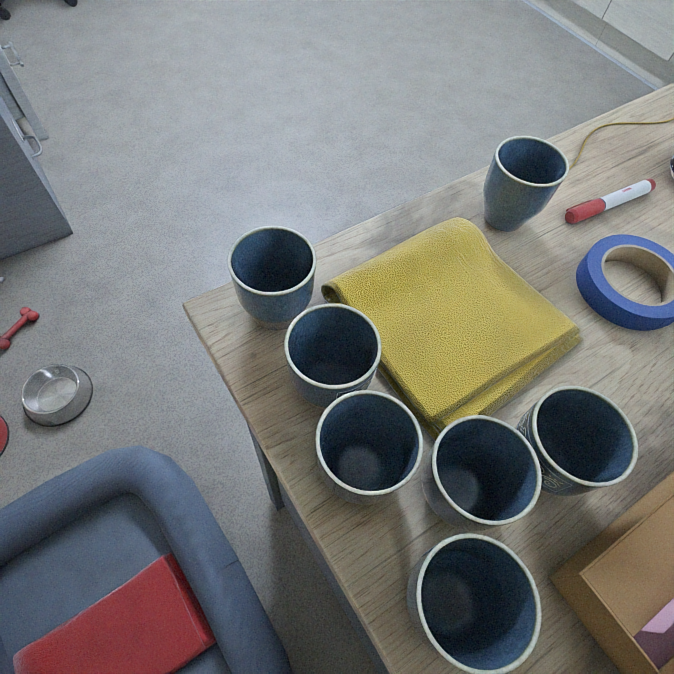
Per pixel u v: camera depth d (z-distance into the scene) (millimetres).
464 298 495
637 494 415
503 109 2152
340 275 484
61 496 1114
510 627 313
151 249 1654
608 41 2372
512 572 314
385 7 2539
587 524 400
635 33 2198
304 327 401
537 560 384
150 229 1698
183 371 1432
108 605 1066
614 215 583
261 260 463
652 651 331
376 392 357
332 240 540
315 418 434
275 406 438
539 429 420
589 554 360
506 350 465
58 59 2163
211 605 1021
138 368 1429
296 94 2127
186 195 1789
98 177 1811
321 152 1946
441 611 356
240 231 1715
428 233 520
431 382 443
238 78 2163
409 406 441
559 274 533
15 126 1538
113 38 2267
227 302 491
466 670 274
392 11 2522
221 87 2124
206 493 1261
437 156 1971
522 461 351
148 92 2080
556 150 509
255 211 1767
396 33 2418
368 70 2247
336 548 381
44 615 1066
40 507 1100
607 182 612
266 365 458
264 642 997
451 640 339
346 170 1901
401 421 363
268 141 1963
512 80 2268
